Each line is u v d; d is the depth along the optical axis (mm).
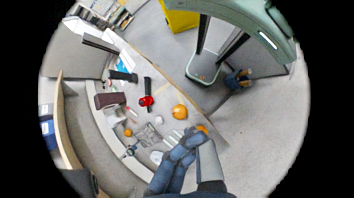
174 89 328
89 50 254
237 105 609
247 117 380
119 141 378
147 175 296
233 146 318
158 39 1180
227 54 473
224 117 687
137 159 392
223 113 763
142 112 405
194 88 1127
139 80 382
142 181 249
